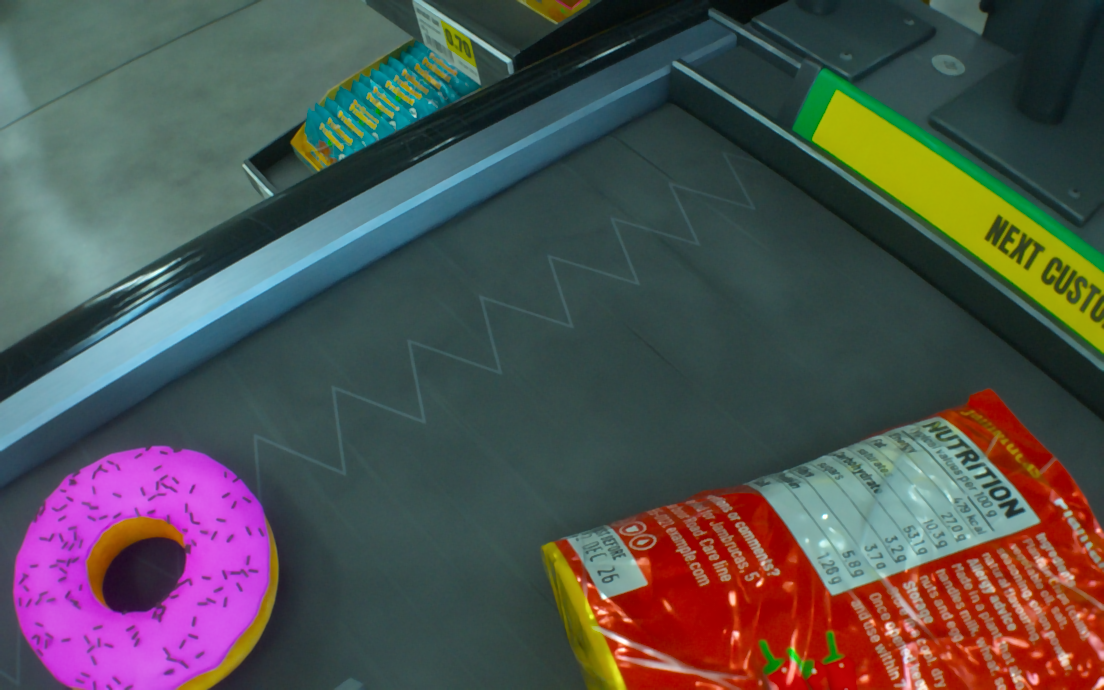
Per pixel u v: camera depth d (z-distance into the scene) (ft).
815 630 0.970
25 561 1.096
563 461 1.312
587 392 1.383
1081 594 1.007
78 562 1.110
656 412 1.359
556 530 1.247
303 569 1.215
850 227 1.582
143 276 1.430
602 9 2.137
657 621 0.999
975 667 0.942
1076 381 1.343
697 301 1.485
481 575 1.209
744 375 1.396
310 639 1.154
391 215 1.533
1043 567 1.033
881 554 1.045
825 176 1.582
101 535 1.148
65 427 1.329
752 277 1.514
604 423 1.349
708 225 1.587
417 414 1.364
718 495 1.165
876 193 1.515
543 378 1.399
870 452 1.197
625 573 1.052
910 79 1.851
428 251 1.561
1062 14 1.551
